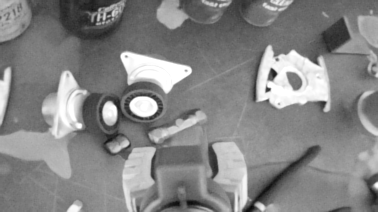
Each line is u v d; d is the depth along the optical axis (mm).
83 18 483
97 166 487
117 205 476
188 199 173
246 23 628
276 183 527
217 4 545
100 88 525
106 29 528
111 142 468
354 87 643
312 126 591
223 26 614
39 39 526
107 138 500
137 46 562
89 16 477
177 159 173
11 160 459
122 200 480
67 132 444
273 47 625
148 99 483
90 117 455
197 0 551
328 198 555
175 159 173
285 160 558
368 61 676
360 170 587
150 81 493
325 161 575
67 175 473
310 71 617
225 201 189
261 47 618
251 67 599
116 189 483
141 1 591
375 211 564
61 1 476
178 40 583
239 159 246
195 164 168
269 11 582
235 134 552
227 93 572
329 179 566
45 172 466
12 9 447
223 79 579
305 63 620
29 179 457
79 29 515
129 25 571
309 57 638
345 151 592
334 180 568
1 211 433
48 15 543
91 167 484
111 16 497
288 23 653
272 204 514
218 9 561
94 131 473
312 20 672
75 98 447
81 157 485
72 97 447
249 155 546
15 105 485
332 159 580
